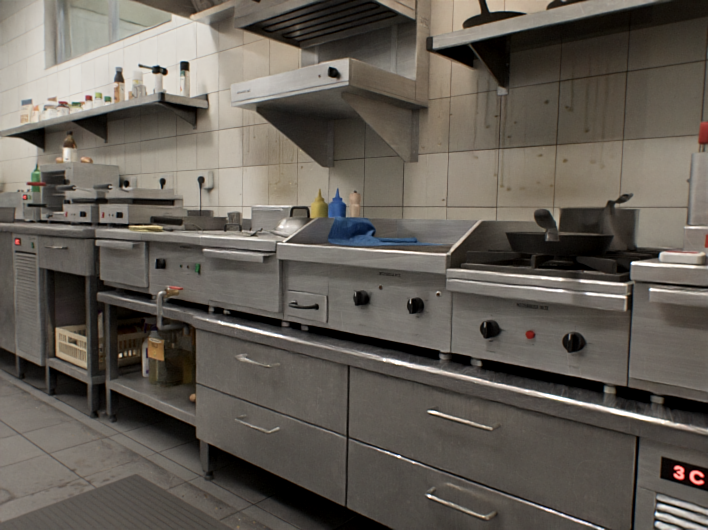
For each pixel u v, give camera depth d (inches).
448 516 52.99
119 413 106.64
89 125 145.46
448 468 52.74
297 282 68.00
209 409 77.54
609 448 43.17
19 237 120.28
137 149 139.24
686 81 62.10
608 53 67.21
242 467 84.77
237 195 114.45
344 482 61.55
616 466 42.90
